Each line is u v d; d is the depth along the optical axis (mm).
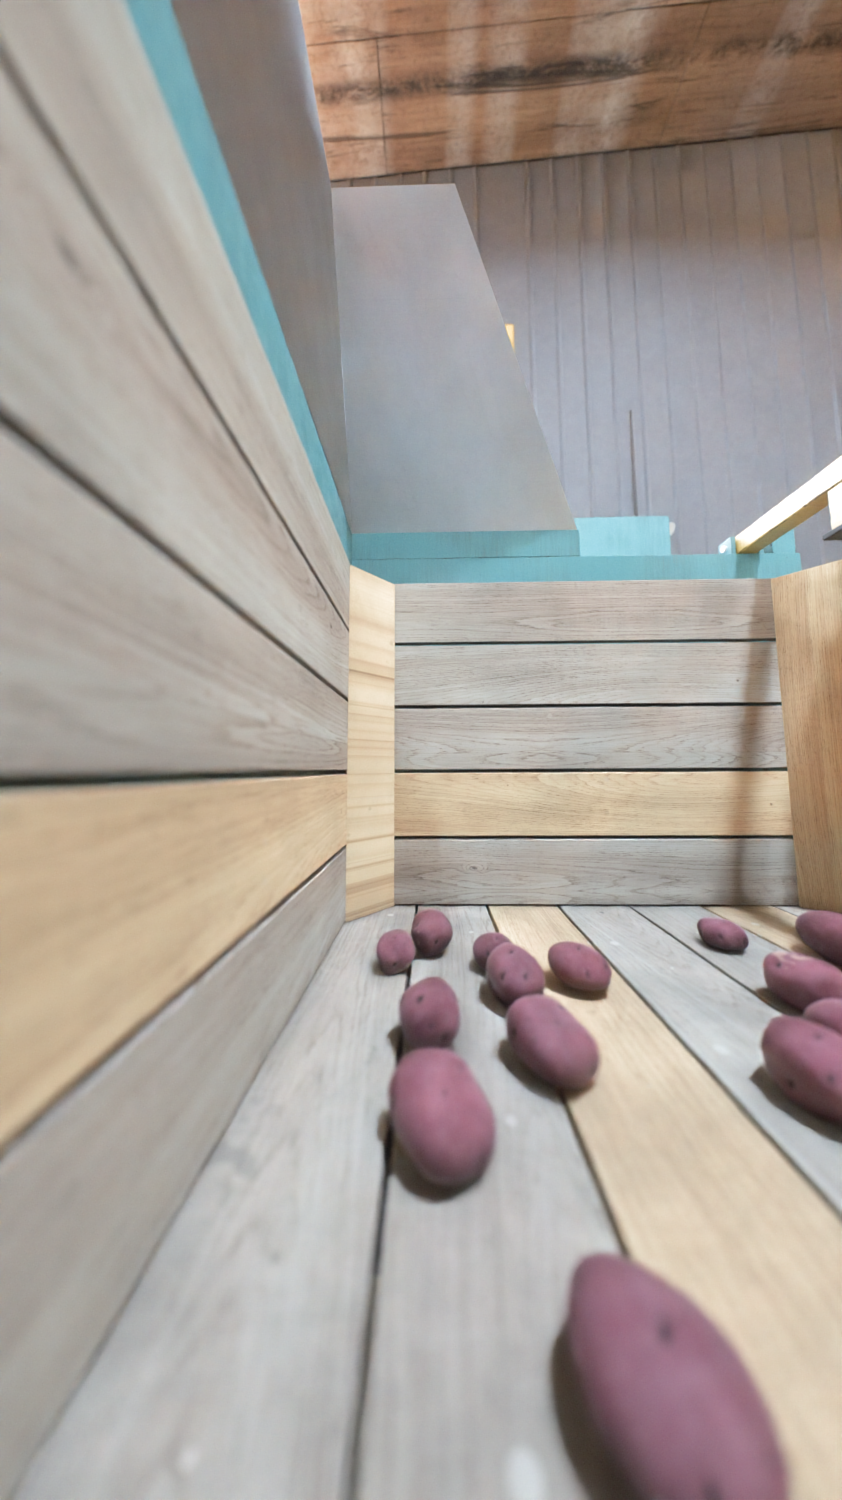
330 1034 402
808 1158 272
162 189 229
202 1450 157
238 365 319
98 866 182
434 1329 190
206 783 270
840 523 675
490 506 897
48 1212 158
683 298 3108
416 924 586
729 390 3030
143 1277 210
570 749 796
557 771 853
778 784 781
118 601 195
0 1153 146
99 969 182
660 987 485
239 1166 269
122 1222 195
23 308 150
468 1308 197
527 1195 249
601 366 3071
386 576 901
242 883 320
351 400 841
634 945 600
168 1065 229
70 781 199
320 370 659
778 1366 178
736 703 812
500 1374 176
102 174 187
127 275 202
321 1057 370
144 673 212
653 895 767
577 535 900
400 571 901
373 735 766
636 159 3230
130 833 202
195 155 309
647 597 821
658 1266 214
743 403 3018
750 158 3209
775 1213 239
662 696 802
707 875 769
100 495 188
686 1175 261
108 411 190
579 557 896
